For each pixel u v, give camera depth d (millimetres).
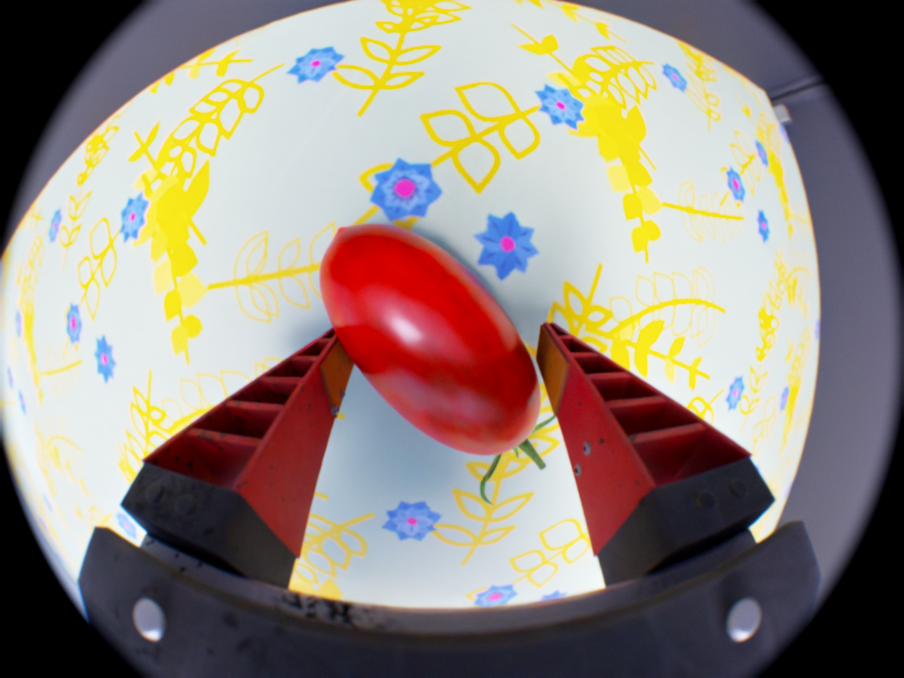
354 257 75
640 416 64
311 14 94
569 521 149
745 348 155
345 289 76
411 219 119
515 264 126
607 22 113
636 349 140
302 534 59
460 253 123
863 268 100
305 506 63
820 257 162
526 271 127
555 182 124
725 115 133
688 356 146
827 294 162
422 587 143
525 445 117
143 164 93
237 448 52
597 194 127
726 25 75
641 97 123
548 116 119
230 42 88
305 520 62
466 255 123
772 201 148
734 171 138
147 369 109
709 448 51
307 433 70
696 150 132
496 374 84
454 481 136
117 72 50
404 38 105
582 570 158
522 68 114
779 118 138
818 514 150
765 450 180
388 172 115
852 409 127
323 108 106
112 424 107
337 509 130
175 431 114
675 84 125
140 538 116
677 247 137
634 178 129
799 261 162
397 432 129
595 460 62
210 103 95
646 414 64
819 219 149
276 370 78
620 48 117
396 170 115
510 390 87
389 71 107
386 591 141
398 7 100
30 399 84
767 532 224
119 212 94
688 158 132
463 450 98
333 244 80
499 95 115
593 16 112
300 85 102
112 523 111
